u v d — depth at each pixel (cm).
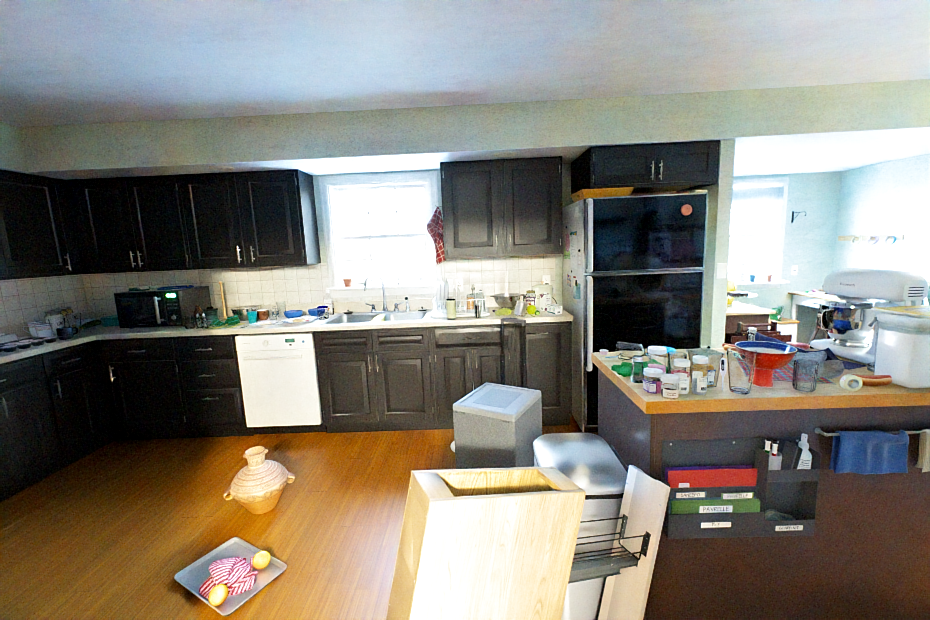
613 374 170.1
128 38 181.3
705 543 147.7
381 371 314.8
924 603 149.7
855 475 142.6
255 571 189.0
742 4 175.6
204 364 316.6
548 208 322.8
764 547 147.5
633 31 194.0
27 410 265.8
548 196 321.4
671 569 149.5
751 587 150.0
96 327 347.9
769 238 491.3
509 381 316.2
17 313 317.6
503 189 322.7
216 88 238.8
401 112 285.6
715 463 142.8
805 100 279.8
